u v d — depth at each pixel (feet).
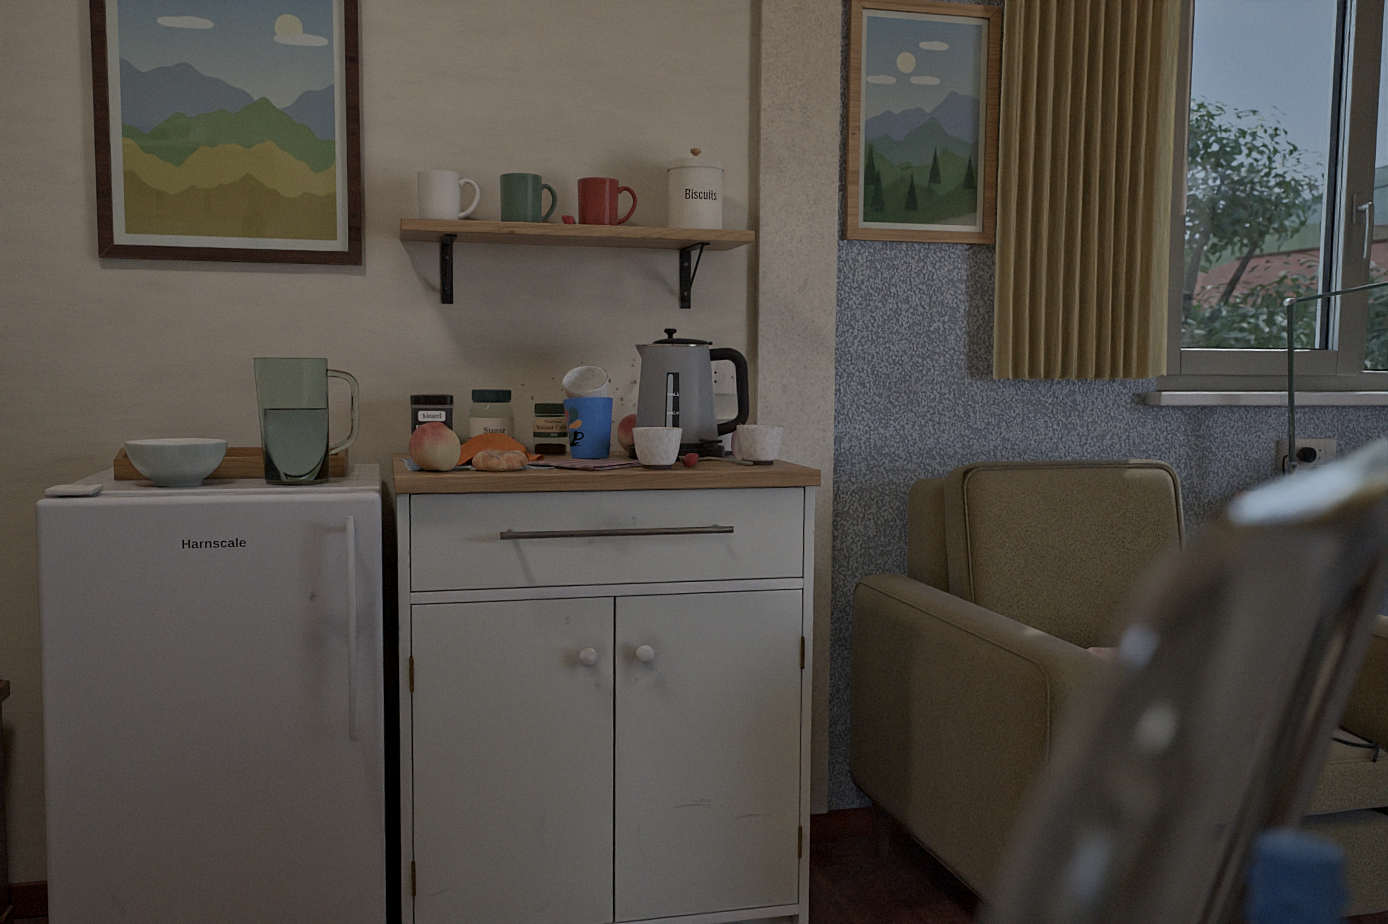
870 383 8.582
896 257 8.560
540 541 6.452
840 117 8.374
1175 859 0.477
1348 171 9.617
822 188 8.315
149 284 7.399
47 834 5.861
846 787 8.787
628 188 7.709
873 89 8.398
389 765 7.982
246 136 7.443
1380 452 1.031
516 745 6.508
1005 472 7.973
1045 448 8.959
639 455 6.661
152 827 5.966
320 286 7.639
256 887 6.110
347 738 6.160
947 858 7.019
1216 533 0.563
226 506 5.930
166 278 7.419
